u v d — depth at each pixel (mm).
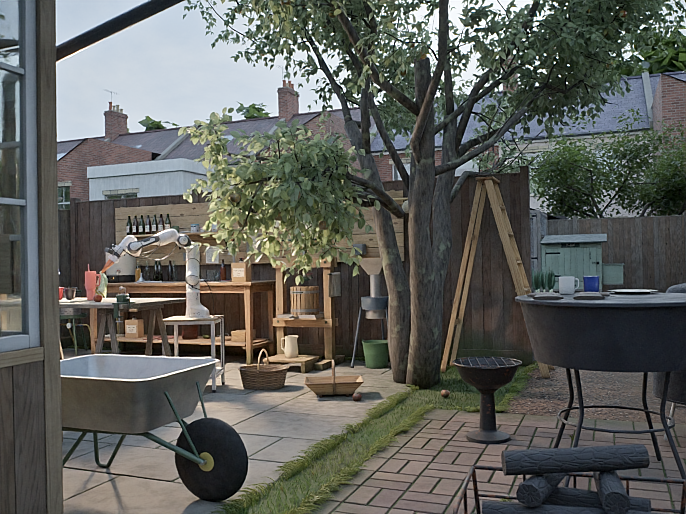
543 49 5468
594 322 2774
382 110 6592
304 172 4331
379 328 6939
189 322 5365
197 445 2886
